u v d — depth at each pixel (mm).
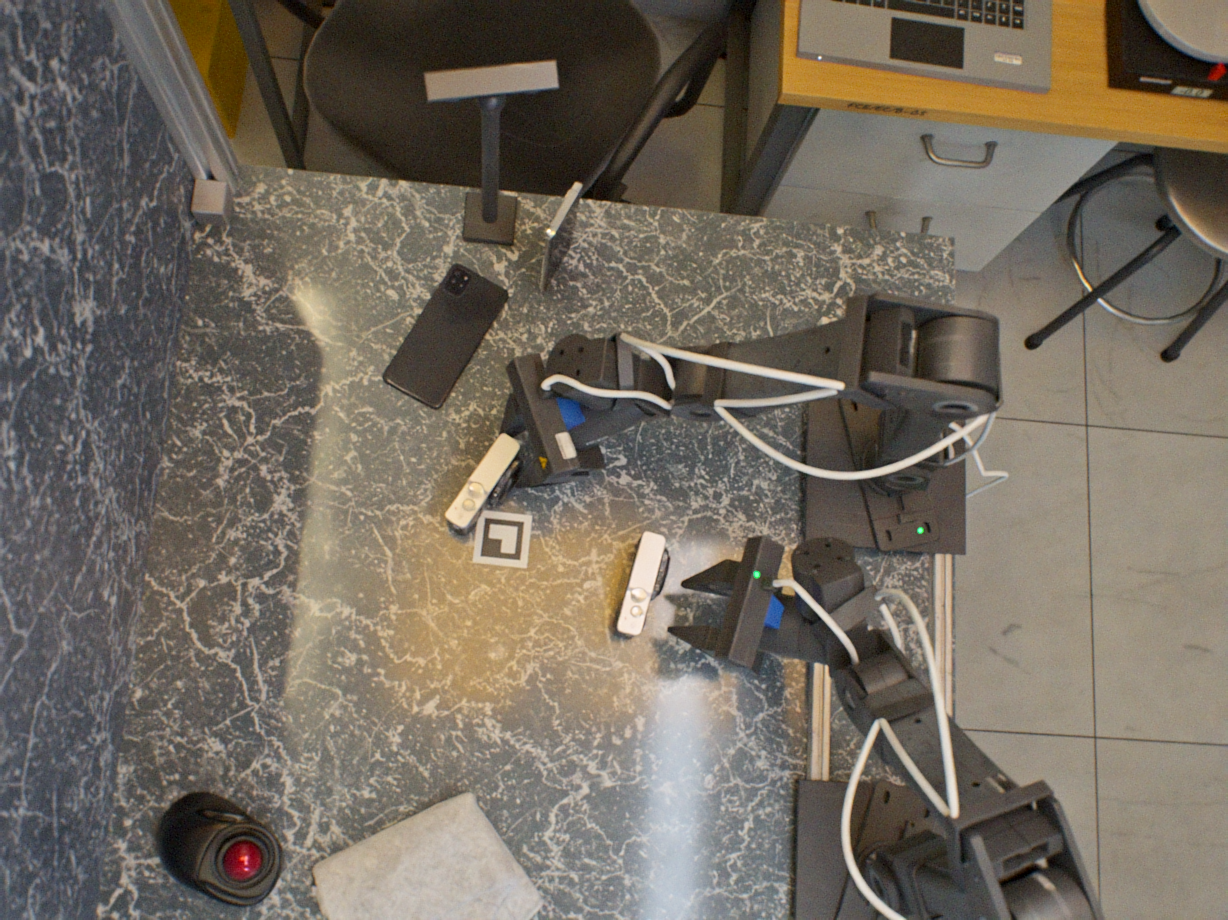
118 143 1090
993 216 1936
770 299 1428
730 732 1317
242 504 1308
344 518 1318
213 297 1352
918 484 1267
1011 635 2210
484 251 1400
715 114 2363
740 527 1366
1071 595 2239
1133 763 2186
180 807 1223
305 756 1261
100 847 1202
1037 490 2275
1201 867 2160
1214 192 1880
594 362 1105
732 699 1324
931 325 993
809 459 1364
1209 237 1864
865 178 1832
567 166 1780
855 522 1355
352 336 1361
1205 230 1865
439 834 1224
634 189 2310
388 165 1759
